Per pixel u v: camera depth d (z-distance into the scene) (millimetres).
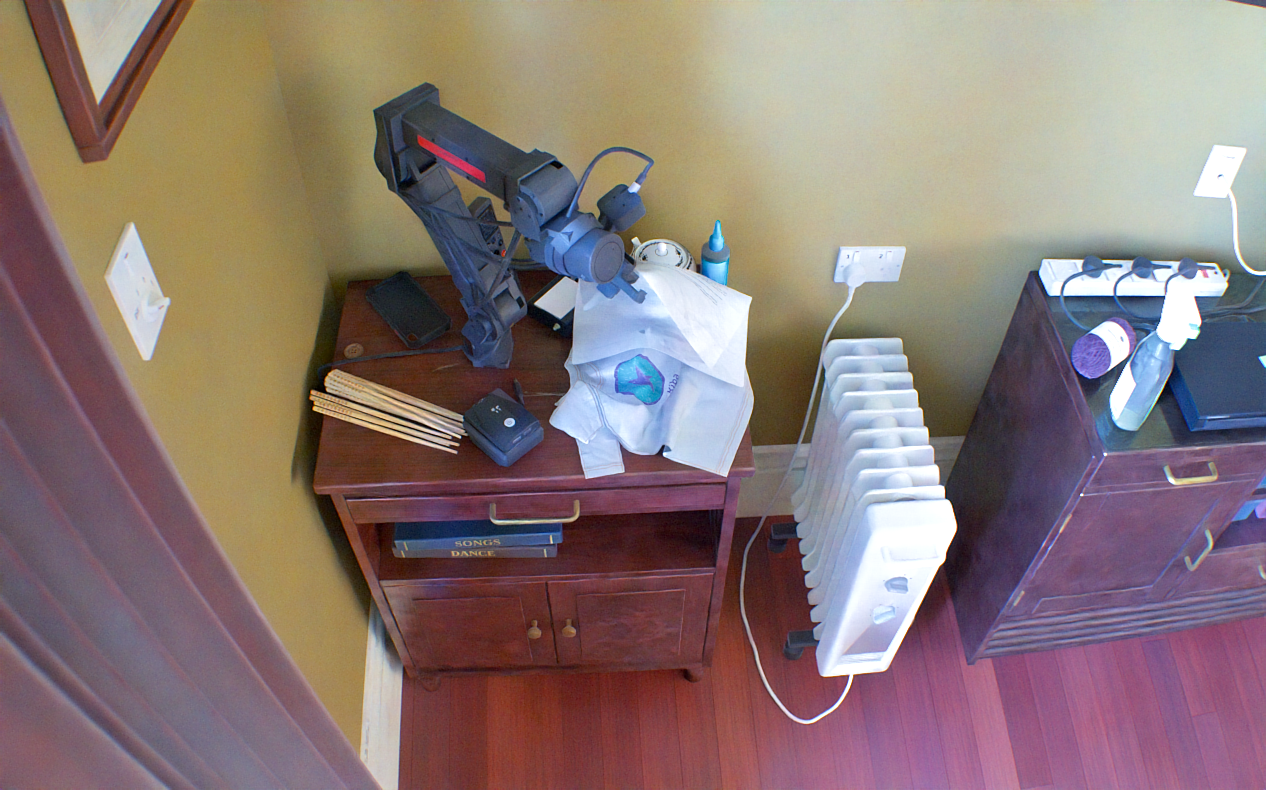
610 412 1434
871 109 1464
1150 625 2003
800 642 2009
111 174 826
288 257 1421
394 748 1882
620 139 1487
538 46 1349
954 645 2081
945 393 2012
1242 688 1984
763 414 2028
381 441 1428
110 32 773
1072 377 1531
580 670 1923
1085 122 1485
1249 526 1790
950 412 2063
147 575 592
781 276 1732
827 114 1469
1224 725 1930
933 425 2094
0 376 437
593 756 1930
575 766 1916
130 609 532
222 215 1137
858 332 1855
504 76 1384
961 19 1338
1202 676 2009
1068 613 1900
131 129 865
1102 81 1421
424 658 1851
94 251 798
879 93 1441
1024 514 1746
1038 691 2007
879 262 1705
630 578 1654
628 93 1423
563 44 1350
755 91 1432
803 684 2030
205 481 1067
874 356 1756
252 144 1244
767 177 1561
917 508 1553
